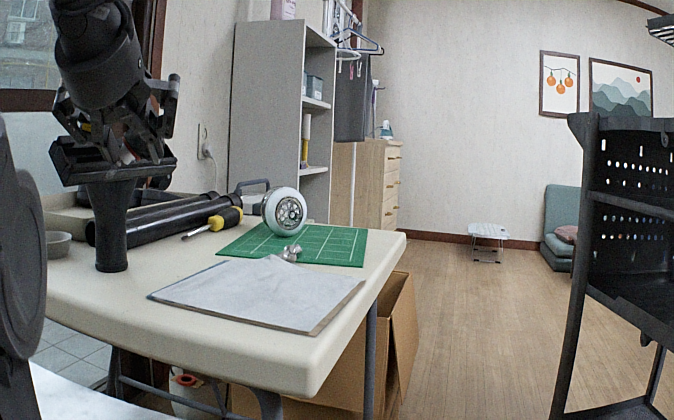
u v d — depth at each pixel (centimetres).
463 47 428.7
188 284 52.3
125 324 42.2
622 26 383.8
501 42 419.1
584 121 108.0
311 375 37.8
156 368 152.7
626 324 230.8
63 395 28.3
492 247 436.3
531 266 367.1
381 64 449.7
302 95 190.2
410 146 450.1
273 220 81.0
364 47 444.1
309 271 61.8
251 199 172.5
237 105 195.9
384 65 449.1
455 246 433.0
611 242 111.8
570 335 110.2
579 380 171.5
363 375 103.4
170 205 85.9
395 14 441.7
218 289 51.7
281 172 193.5
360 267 67.1
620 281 111.9
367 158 334.5
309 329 42.7
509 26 415.5
